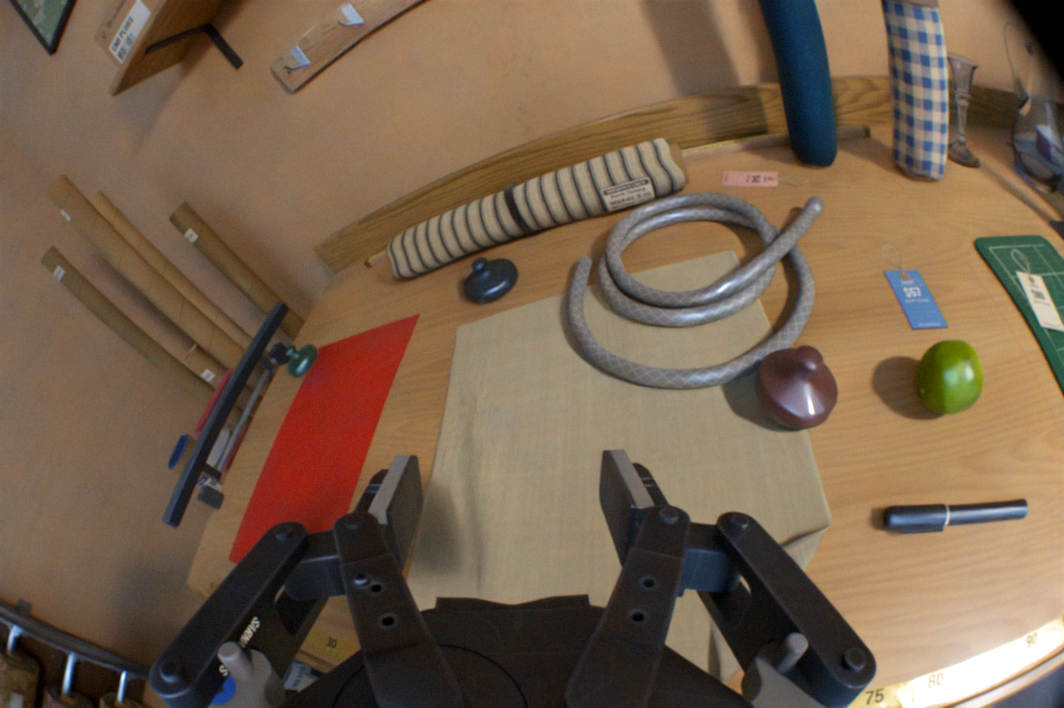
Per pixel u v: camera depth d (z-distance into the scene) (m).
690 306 0.358
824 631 0.051
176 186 0.773
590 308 0.436
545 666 0.059
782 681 0.051
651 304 0.388
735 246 0.383
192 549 1.177
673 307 0.370
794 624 0.056
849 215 0.318
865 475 0.204
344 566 0.077
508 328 0.483
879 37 0.249
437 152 0.680
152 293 0.653
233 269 0.842
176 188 0.779
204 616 0.064
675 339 0.357
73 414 0.862
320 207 0.818
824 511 0.210
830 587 0.182
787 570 0.069
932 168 0.239
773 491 0.240
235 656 0.057
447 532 0.358
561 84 0.533
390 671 0.051
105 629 0.796
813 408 0.230
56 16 0.249
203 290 1.116
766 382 0.255
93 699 0.643
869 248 0.286
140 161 0.697
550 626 0.068
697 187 0.473
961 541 0.133
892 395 0.216
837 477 0.217
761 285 0.321
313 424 0.576
